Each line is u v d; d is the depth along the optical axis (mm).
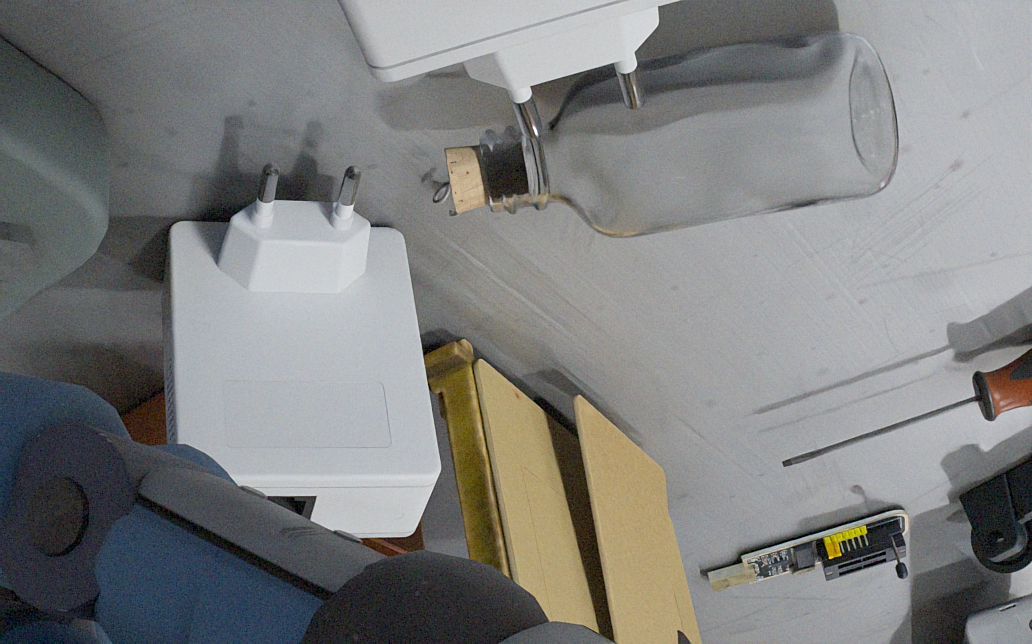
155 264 364
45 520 99
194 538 94
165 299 354
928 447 522
